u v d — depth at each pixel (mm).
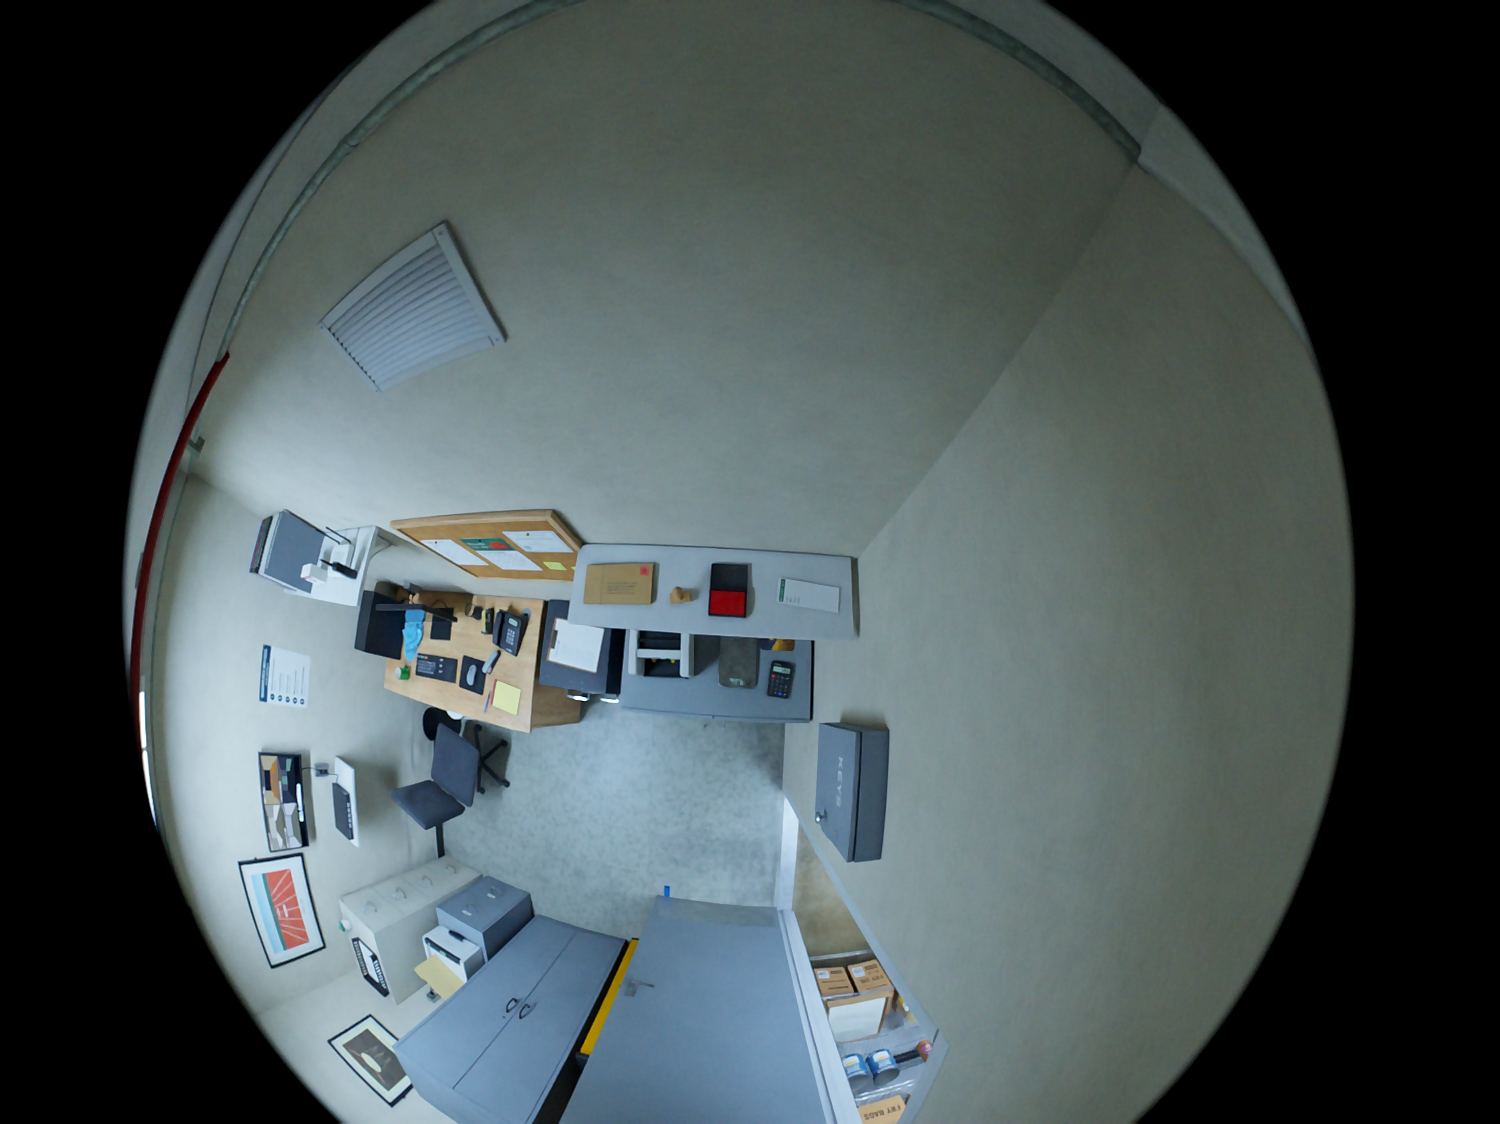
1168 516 138
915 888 500
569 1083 632
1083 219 112
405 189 99
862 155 161
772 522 888
